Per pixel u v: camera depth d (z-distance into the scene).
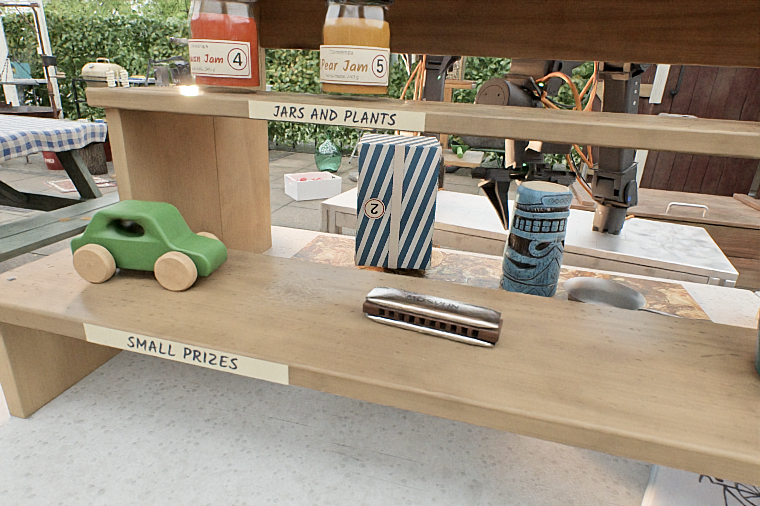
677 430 0.255
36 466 0.363
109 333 0.329
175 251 0.380
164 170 0.537
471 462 0.388
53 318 0.339
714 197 1.974
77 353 0.453
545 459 0.395
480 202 1.200
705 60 0.566
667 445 0.247
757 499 0.357
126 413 0.422
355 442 0.402
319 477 0.366
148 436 0.397
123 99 0.445
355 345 0.319
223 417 0.423
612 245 0.926
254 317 0.348
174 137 0.546
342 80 0.441
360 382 0.286
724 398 0.283
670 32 0.566
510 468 0.384
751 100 2.812
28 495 0.338
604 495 0.363
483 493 0.359
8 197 2.255
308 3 0.665
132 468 0.365
